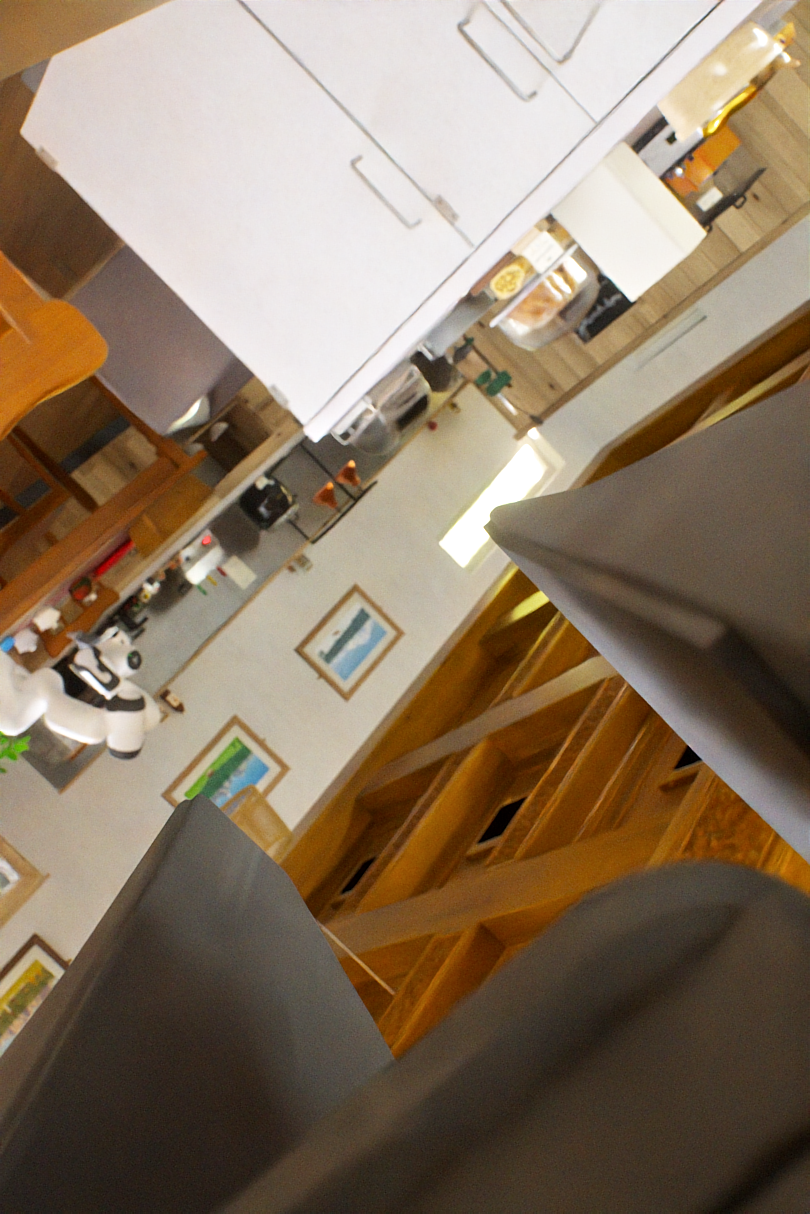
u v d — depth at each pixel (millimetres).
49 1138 62
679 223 2144
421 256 2330
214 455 8422
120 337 3319
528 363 5914
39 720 6696
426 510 9317
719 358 9455
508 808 5942
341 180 2312
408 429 9107
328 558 8682
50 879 6866
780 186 4726
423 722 8249
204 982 86
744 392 9004
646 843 4067
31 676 3805
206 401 3795
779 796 65
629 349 5538
